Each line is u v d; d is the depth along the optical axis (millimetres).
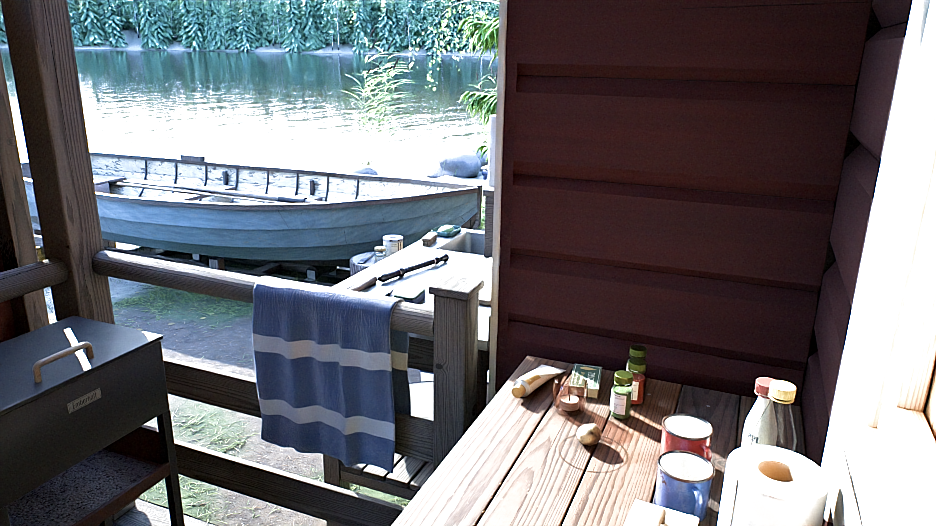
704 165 1461
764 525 799
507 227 1675
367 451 1949
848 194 1226
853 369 830
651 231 1543
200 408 3175
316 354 1921
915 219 730
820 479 817
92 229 2170
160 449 2031
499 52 1565
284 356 1961
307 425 2000
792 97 1368
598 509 1117
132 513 2461
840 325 1140
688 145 1462
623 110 1495
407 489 2128
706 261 1514
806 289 1466
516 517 1095
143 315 4254
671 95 1452
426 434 1884
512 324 1764
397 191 4949
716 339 1552
